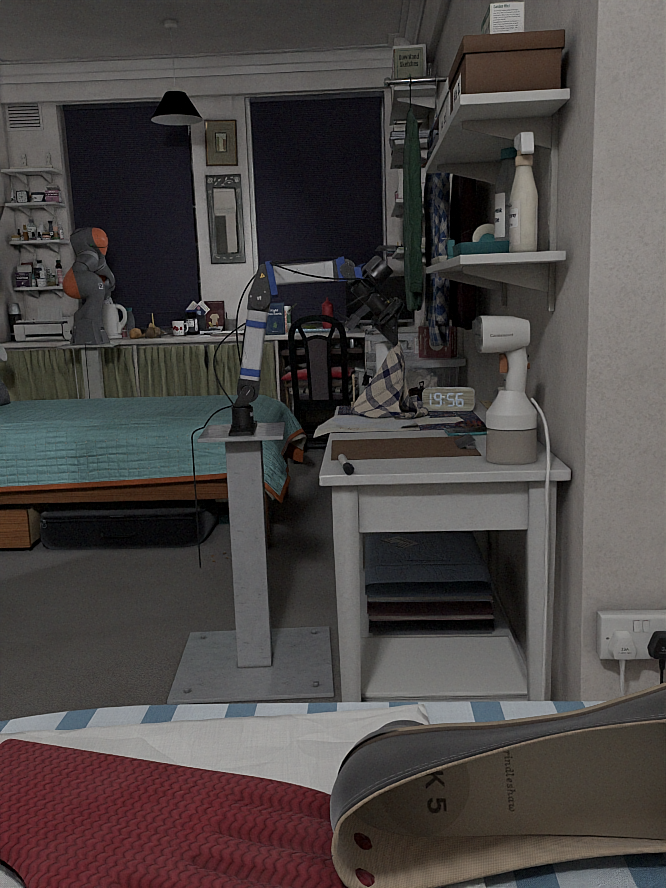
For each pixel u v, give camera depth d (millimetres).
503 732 365
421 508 1682
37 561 3575
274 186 5905
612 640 1544
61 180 5932
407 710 498
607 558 1560
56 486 3557
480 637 2093
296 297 6046
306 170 5878
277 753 457
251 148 5858
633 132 1419
